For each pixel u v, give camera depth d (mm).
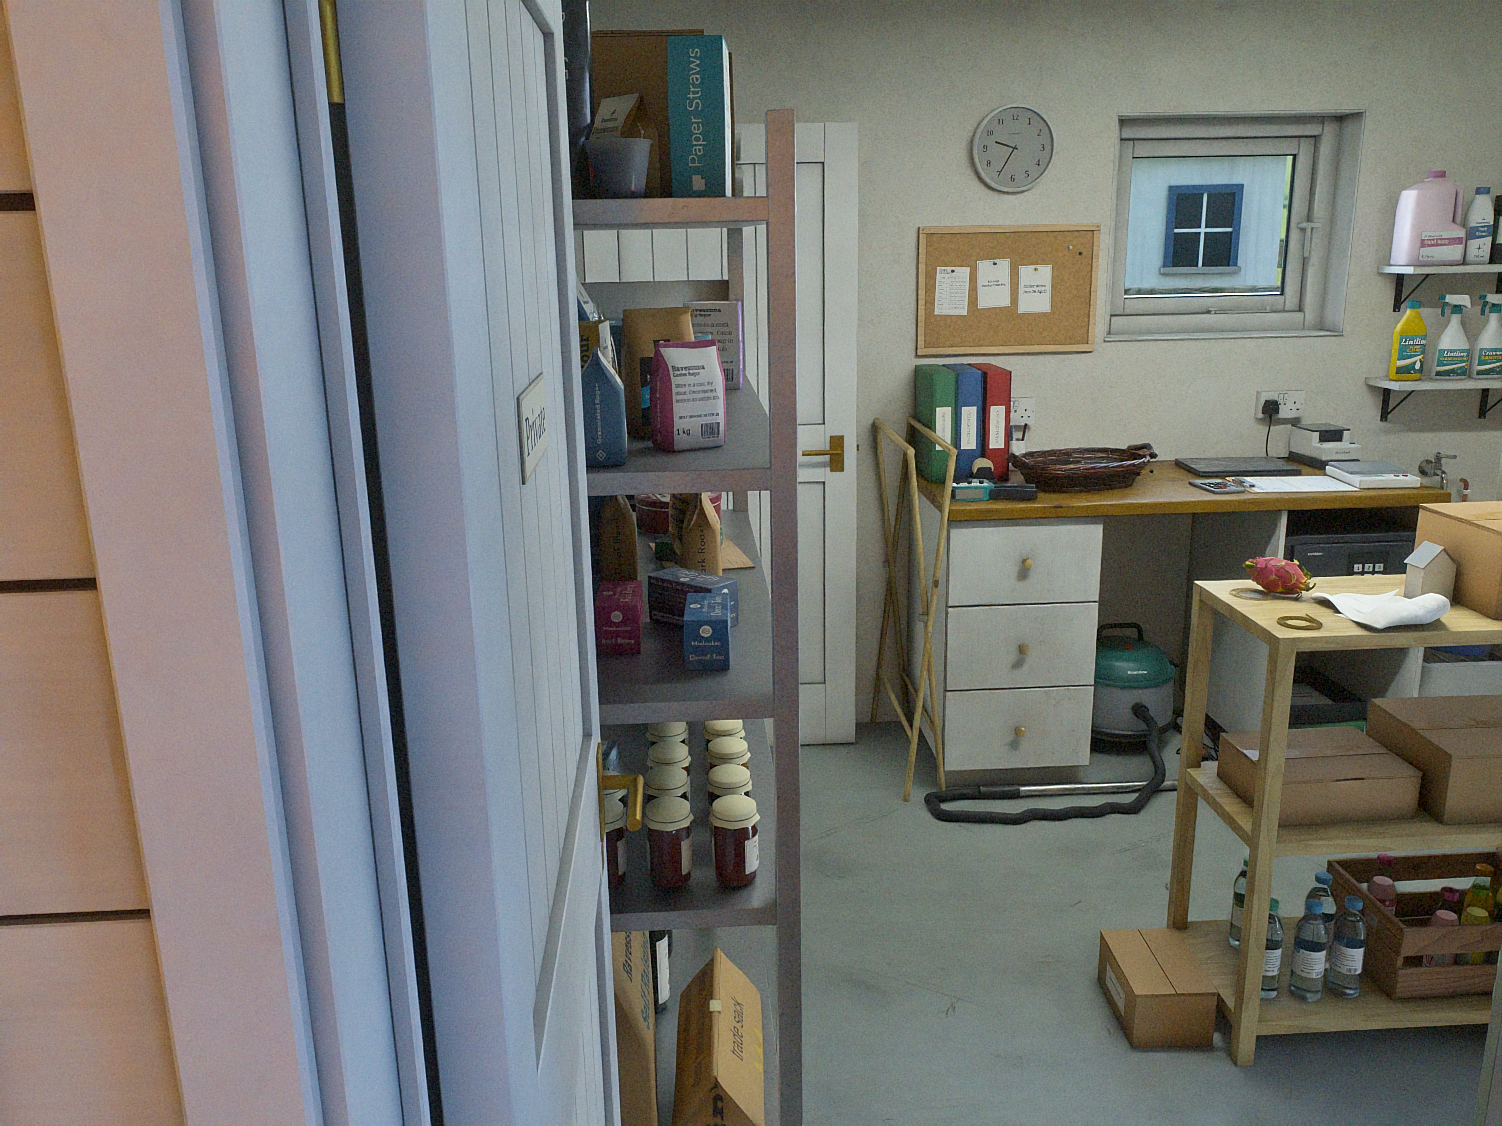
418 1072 654
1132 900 3082
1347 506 3484
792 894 1737
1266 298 4109
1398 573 3578
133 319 454
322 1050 556
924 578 3479
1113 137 3787
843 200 3602
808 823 3519
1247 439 4060
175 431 465
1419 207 3736
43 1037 546
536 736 1008
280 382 498
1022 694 3600
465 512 644
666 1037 2434
